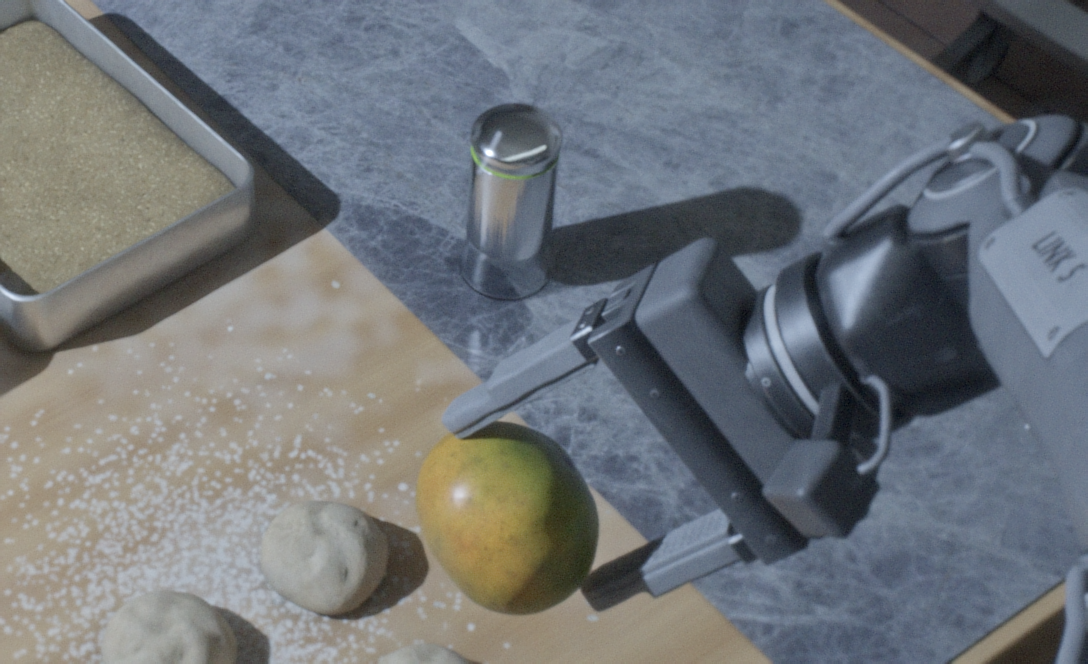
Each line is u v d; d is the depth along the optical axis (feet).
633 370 2.435
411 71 4.537
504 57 4.563
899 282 2.259
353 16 4.685
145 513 3.670
